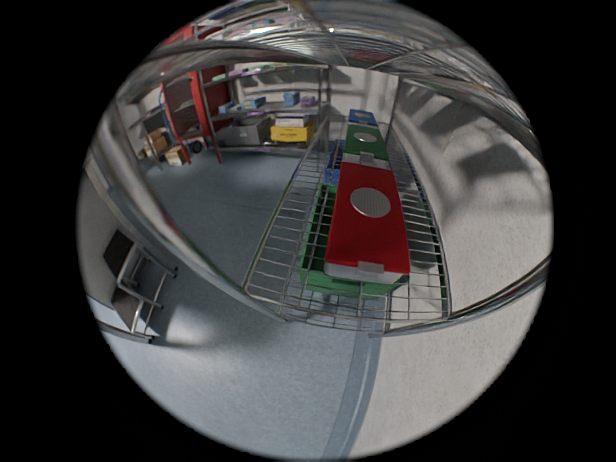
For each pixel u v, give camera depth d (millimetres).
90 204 282
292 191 1257
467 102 194
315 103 1201
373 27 64
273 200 1195
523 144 81
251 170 1449
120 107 974
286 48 189
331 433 310
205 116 1096
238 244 960
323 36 112
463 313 186
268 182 1328
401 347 389
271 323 692
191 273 816
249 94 1272
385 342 513
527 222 95
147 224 84
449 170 340
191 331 603
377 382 412
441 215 375
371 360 558
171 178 1472
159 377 342
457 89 205
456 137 290
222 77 859
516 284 99
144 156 1572
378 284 455
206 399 364
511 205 133
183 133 1354
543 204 59
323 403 439
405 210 650
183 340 558
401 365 337
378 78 973
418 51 81
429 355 248
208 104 1060
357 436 245
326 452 209
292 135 1277
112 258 397
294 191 1257
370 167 400
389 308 563
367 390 441
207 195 1245
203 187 1317
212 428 229
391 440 117
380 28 62
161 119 1453
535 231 76
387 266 235
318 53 269
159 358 431
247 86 1197
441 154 374
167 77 56
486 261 185
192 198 1228
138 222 1050
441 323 235
